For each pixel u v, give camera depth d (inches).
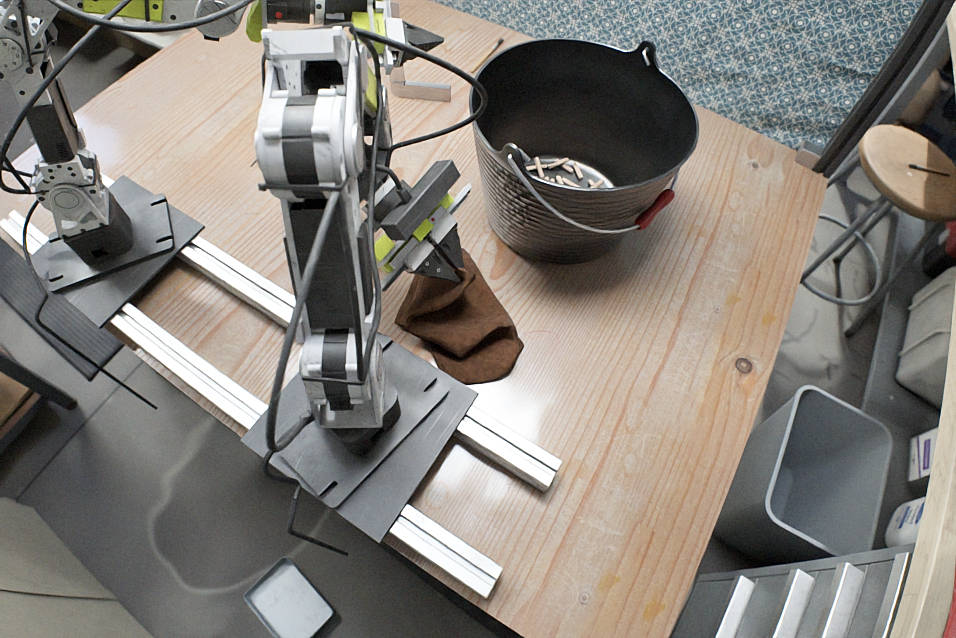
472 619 50.09
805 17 32.02
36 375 52.80
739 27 35.22
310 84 19.83
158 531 52.97
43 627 32.87
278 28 45.92
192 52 44.16
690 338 31.18
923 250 65.80
